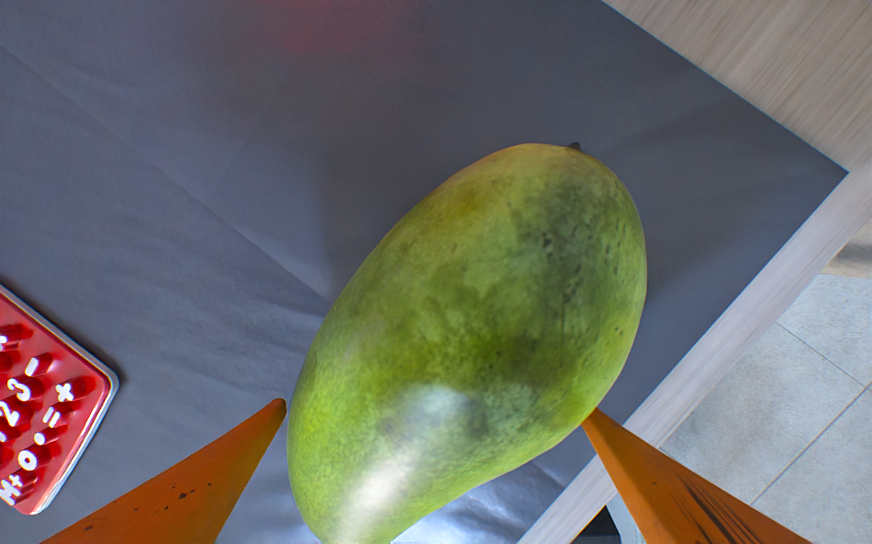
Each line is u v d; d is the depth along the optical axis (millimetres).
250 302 155
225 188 153
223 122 151
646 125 132
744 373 901
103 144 158
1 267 169
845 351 871
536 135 137
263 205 152
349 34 143
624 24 131
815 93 126
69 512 173
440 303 85
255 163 151
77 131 159
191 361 160
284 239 151
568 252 82
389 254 97
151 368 163
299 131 148
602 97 133
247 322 156
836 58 124
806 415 890
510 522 148
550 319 82
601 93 133
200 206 155
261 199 151
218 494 85
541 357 84
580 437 143
